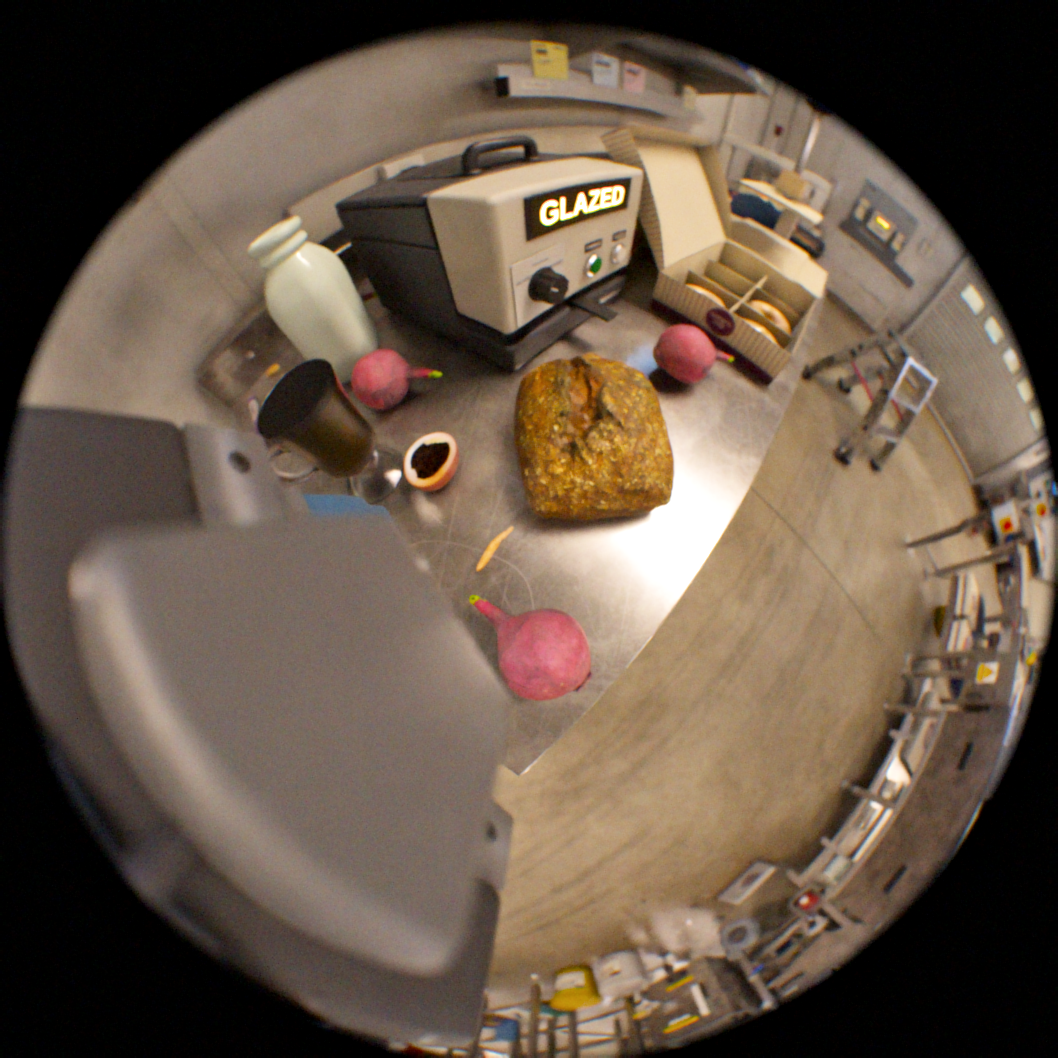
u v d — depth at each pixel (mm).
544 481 249
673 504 296
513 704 261
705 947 569
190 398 324
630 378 245
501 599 284
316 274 194
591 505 252
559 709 258
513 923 780
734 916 641
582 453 230
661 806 934
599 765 1005
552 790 988
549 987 551
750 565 1146
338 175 221
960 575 680
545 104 236
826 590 1086
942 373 914
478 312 270
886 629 988
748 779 919
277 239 137
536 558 291
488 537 298
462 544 298
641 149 176
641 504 255
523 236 182
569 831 933
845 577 1089
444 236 189
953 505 1081
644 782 971
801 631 1057
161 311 167
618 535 292
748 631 1084
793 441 1271
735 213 484
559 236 203
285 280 181
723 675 1052
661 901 768
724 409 320
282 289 187
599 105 260
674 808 925
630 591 279
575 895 827
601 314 298
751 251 368
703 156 202
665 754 995
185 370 282
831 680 980
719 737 989
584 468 235
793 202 233
